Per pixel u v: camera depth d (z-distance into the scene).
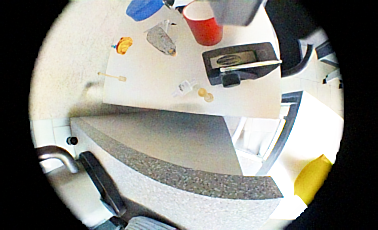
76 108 0.262
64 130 0.204
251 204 0.053
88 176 0.097
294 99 0.190
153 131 0.259
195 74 0.232
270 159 0.211
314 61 0.503
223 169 0.110
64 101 0.209
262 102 0.184
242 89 0.199
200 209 0.069
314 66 0.511
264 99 0.182
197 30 0.161
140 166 0.104
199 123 0.416
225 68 0.134
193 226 0.071
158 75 0.266
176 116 0.577
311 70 0.537
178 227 0.079
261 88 0.184
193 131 0.291
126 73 0.312
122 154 0.122
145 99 0.281
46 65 0.118
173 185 0.081
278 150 0.195
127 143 0.162
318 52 0.435
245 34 0.187
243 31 0.188
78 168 0.093
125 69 0.315
